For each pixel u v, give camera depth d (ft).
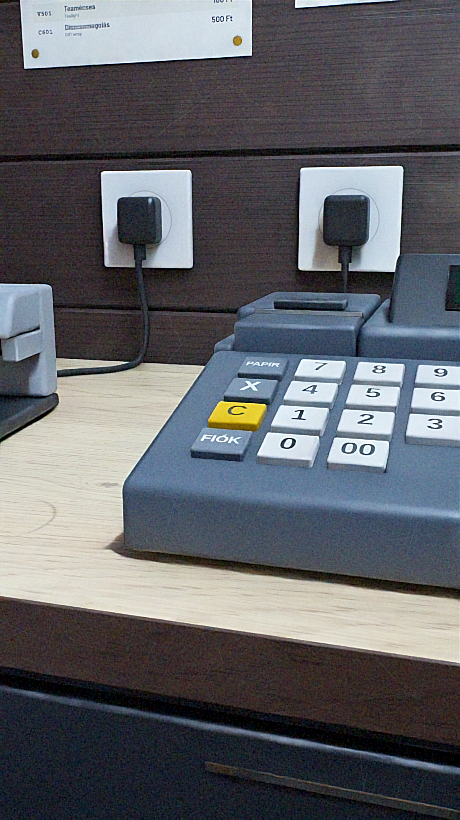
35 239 2.485
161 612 0.957
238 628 0.921
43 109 2.378
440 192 2.121
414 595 0.994
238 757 0.954
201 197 2.306
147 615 0.952
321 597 0.991
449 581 0.973
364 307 1.559
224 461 1.099
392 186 2.122
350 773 0.915
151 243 2.282
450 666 0.847
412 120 2.099
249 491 1.031
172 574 1.055
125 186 2.330
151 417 1.832
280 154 2.231
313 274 2.267
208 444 1.116
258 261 2.303
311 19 2.110
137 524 1.078
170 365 2.421
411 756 0.898
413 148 2.122
